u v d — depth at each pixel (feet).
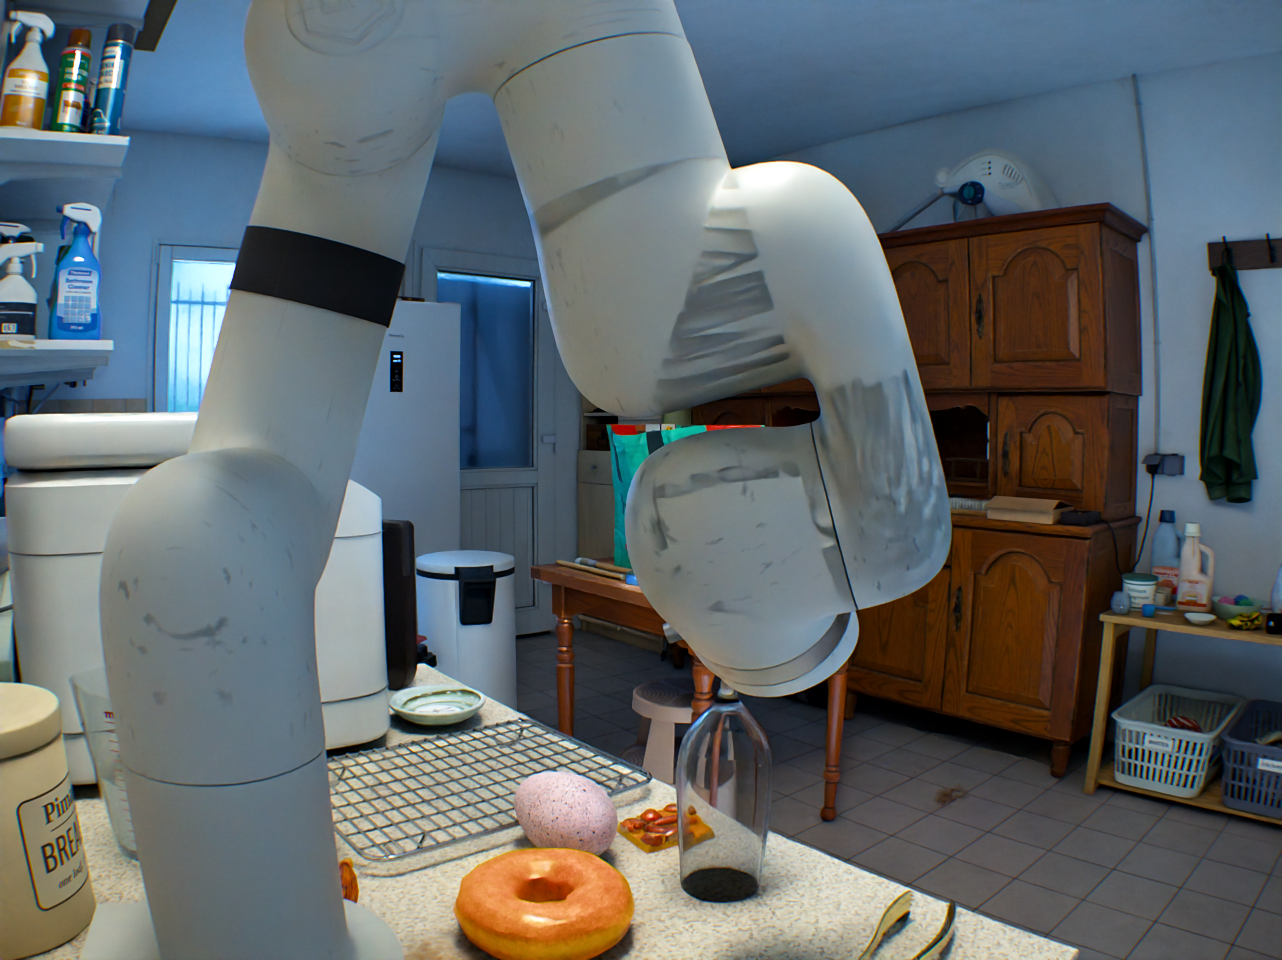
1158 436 8.858
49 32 4.266
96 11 4.679
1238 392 7.645
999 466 9.492
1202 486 8.489
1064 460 8.850
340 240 1.240
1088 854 6.674
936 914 1.530
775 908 1.601
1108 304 8.269
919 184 11.318
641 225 0.940
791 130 12.049
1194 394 8.525
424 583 9.516
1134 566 8.670
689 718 7.184
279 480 1.000
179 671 0.826
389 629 3.025
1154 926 5.339
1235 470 7.871
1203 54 7.705
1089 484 8.614
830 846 7.337
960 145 10.744
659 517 1.015
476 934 1.390
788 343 0.961
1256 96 7.512
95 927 0.981
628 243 0.946
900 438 0.942
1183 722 7.891
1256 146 7.611
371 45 0.848
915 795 8.359
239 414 1.222
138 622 0.817
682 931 1.523
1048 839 7.075
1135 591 7.910
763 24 8.539
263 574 0.873
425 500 11.582
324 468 1.265
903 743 9.894
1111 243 8.352
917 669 9.819
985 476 10.714
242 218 11.848
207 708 0.839
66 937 1.254
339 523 2.310
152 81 9.057
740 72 9.938
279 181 1.200
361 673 2.366
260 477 0.941
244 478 0.907
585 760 2.428
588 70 0.918
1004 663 8.890
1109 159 9.096
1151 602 7.878
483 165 13.909
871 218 12.003
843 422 0.949
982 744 9.688
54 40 4.967
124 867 1.574
